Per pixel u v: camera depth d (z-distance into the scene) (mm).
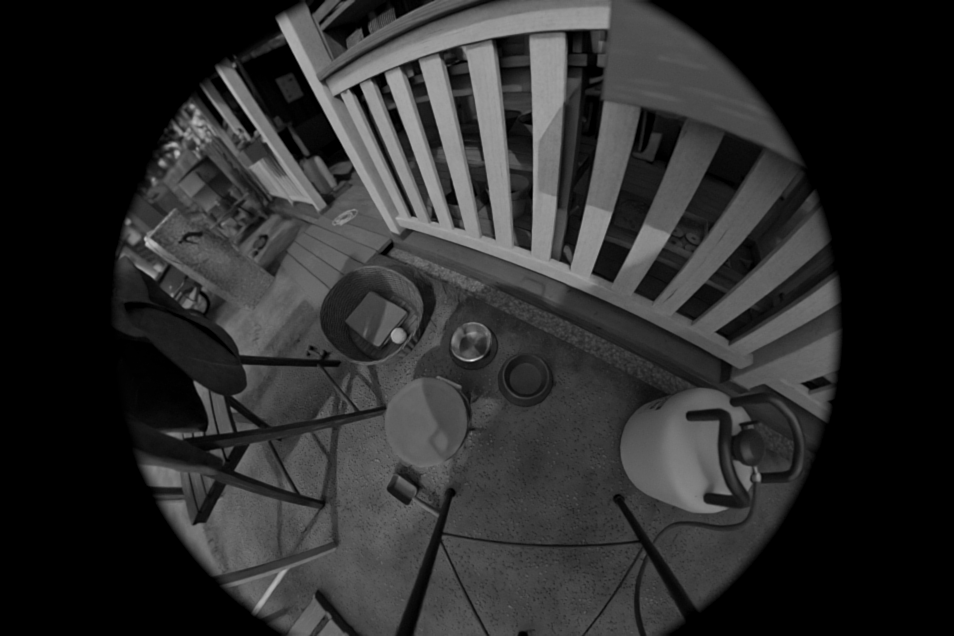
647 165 1289
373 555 509
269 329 1115
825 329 219
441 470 631
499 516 537
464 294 949
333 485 641
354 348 881
